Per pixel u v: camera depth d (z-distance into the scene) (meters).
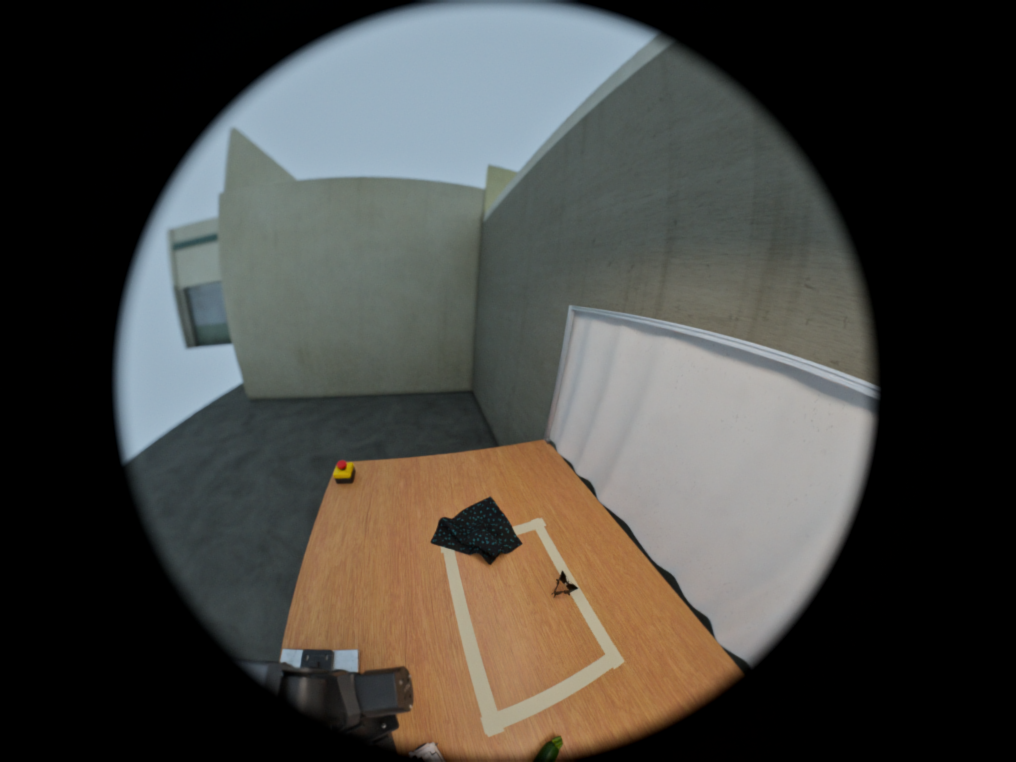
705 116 0.281
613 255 0.782
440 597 0.417
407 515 0.641
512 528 0.623
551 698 0.213
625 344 0.655
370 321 2.842
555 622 0.371
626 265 0.728
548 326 1.336
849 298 0.142
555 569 0.509
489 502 0.704
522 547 0.577
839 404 0.152
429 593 0.422
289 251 2.078
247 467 1.433
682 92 0.295
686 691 0.162
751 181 0.260
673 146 0.413
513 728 0.162
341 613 0.322
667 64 0.275
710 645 0.233
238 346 2.210
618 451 0.693
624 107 0.507
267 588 0.686
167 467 0.980
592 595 0.430
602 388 0.767
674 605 0.359
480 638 0.334
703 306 0.475
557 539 0.605
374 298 2.742
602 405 0.762
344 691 0.101
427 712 0.178
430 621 0.358
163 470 0.928
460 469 0.884
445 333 3.267
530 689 0.233
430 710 0.183
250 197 1.555
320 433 2.182
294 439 1.983
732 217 0.339
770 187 0.226
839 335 0.171
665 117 0.388
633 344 0.633
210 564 0.610
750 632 0.180
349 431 2.322
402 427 2.561
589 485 0.989
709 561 0.350
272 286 2.152
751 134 0.205
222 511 0.960
